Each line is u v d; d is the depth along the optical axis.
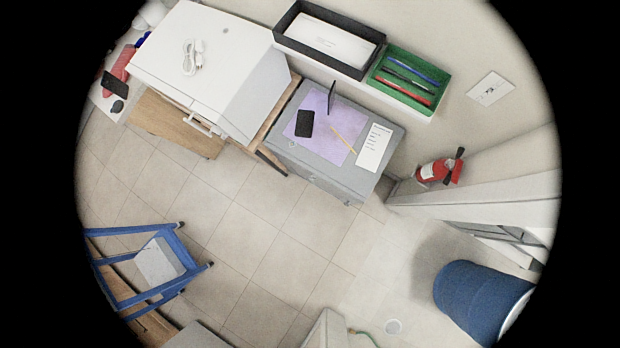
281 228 1.632
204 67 0.649
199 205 1.681
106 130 1.824
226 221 1.655
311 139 0.896
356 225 1.615
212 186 1.699
